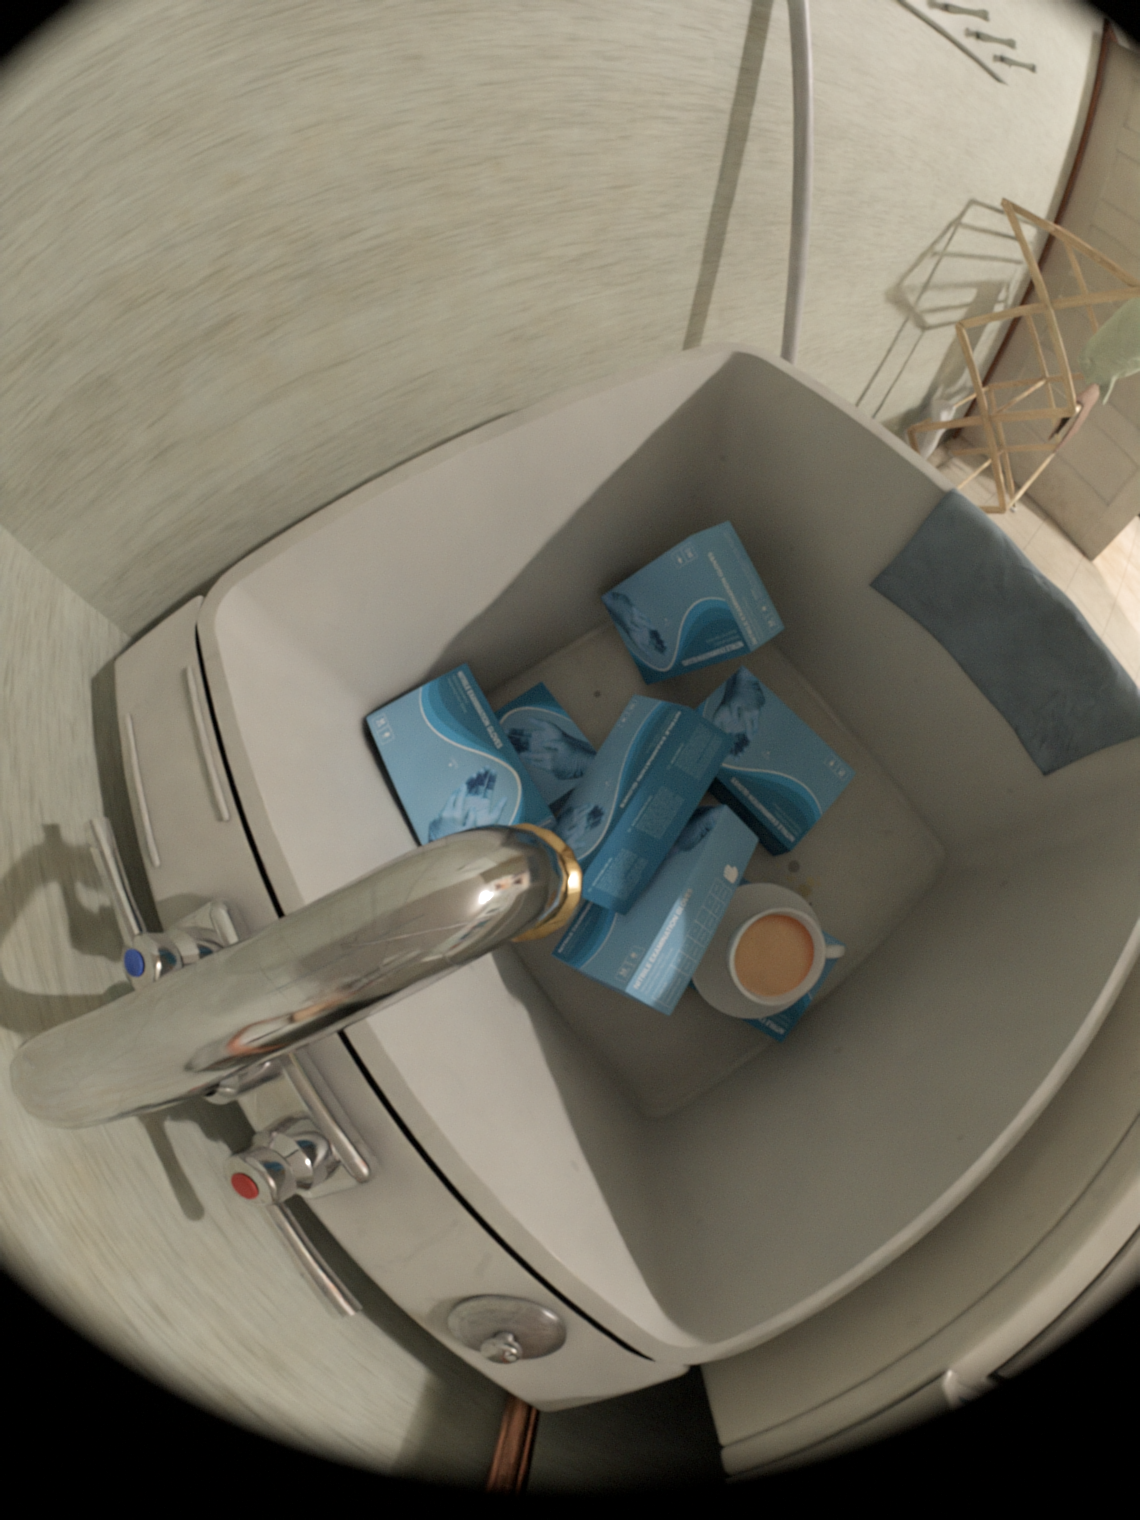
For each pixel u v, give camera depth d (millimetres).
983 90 259
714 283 495
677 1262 159
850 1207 144
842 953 347
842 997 400
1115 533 1156
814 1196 171
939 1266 83
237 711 258
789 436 427
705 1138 306
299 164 197
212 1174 127
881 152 378
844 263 556
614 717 590
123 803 279
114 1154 86
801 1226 150
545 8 152
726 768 500
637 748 437
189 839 220
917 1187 128
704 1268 148
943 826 475
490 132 244
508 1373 70
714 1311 107
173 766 239
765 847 508
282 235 236
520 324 424
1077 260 719
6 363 150
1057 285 850
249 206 202
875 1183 152
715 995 387
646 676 583
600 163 308
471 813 435
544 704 541
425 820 433
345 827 311
